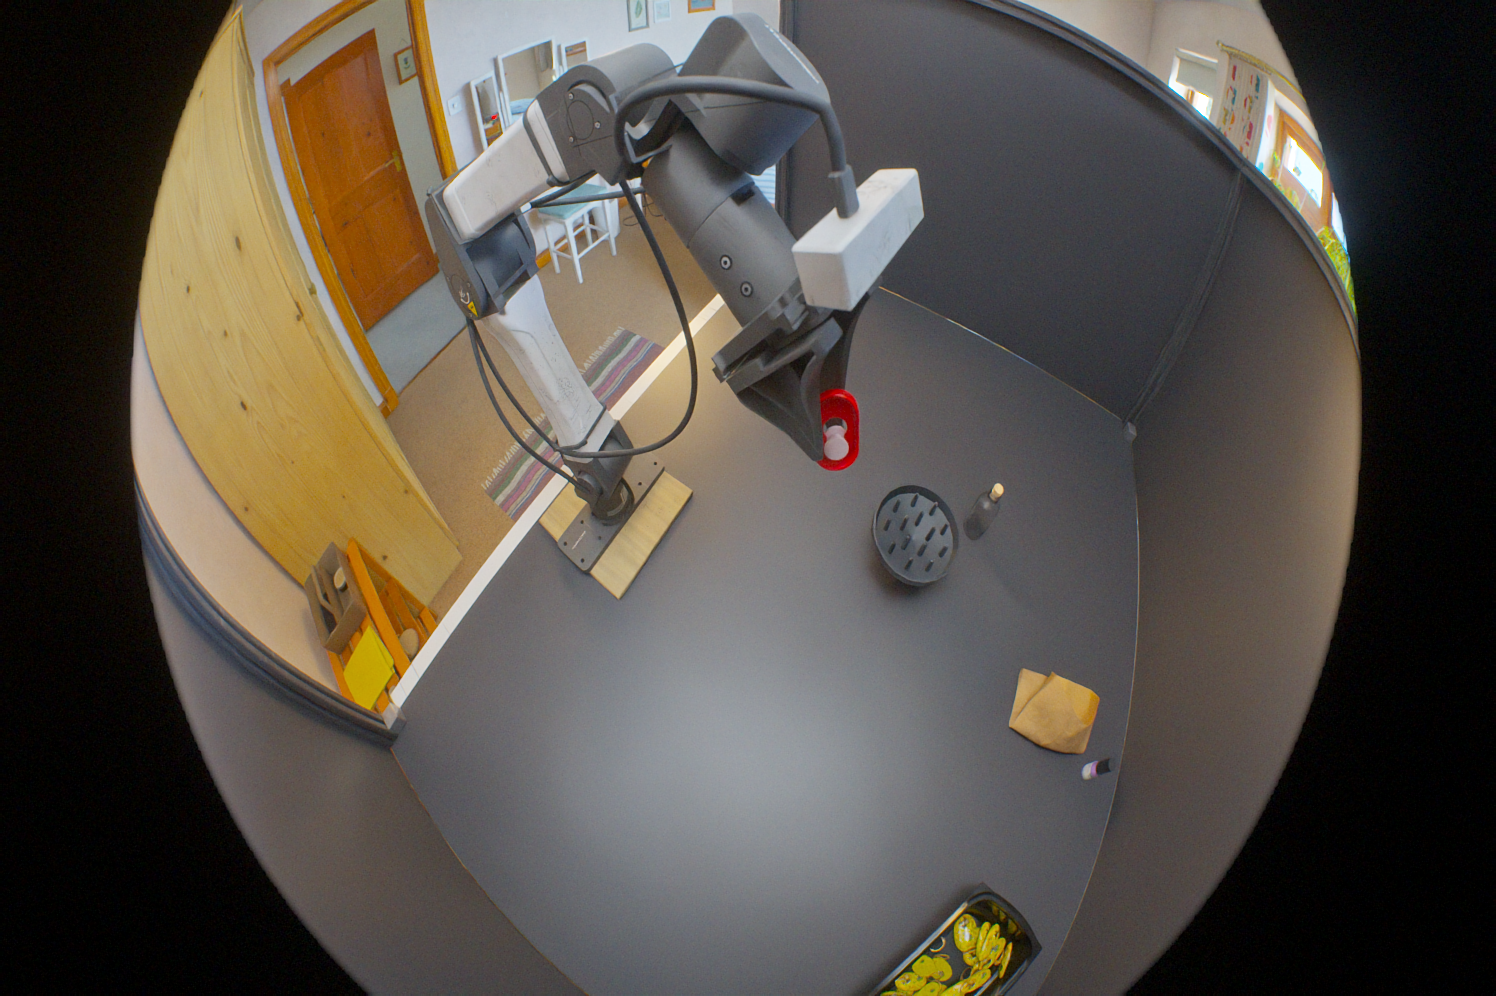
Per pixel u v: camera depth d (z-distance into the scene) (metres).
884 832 0.367
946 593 0.553
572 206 2.364
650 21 2.669
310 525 0.790
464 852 0.308
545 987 0.187
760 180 2.267
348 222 2.023
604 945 0.271
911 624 0.531
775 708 0.473
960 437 0.722
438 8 1.302
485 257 0.352
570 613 0.541
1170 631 0.363
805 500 0.655
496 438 1.882
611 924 0.291
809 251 0.165
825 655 0.513
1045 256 0.697
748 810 0.396
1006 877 0.293
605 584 0.561
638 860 0.350
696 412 0.760
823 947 0.280
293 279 0.682
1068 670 0.452
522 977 0.179
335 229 1.943
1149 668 0.380
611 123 0.200
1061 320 0.742
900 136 0.751
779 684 0.492
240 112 0.247
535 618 0.531
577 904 0.301
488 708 0.443
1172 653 0.337
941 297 0.907
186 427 0.286
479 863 0.305
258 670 0.164
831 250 0.157
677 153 0.220
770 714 0.469
